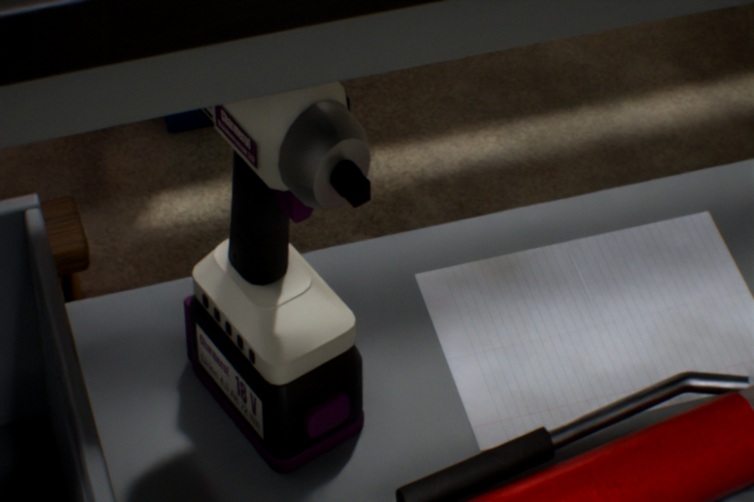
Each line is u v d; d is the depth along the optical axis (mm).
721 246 1674
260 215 1465
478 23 930
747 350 1595
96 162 2085
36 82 888
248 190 1457
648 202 1711
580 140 2097
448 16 924
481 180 2058
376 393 1572
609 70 2172
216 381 1554
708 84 2155
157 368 1592
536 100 2140
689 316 1621
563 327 1615
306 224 2019
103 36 842
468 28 930
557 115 2124
